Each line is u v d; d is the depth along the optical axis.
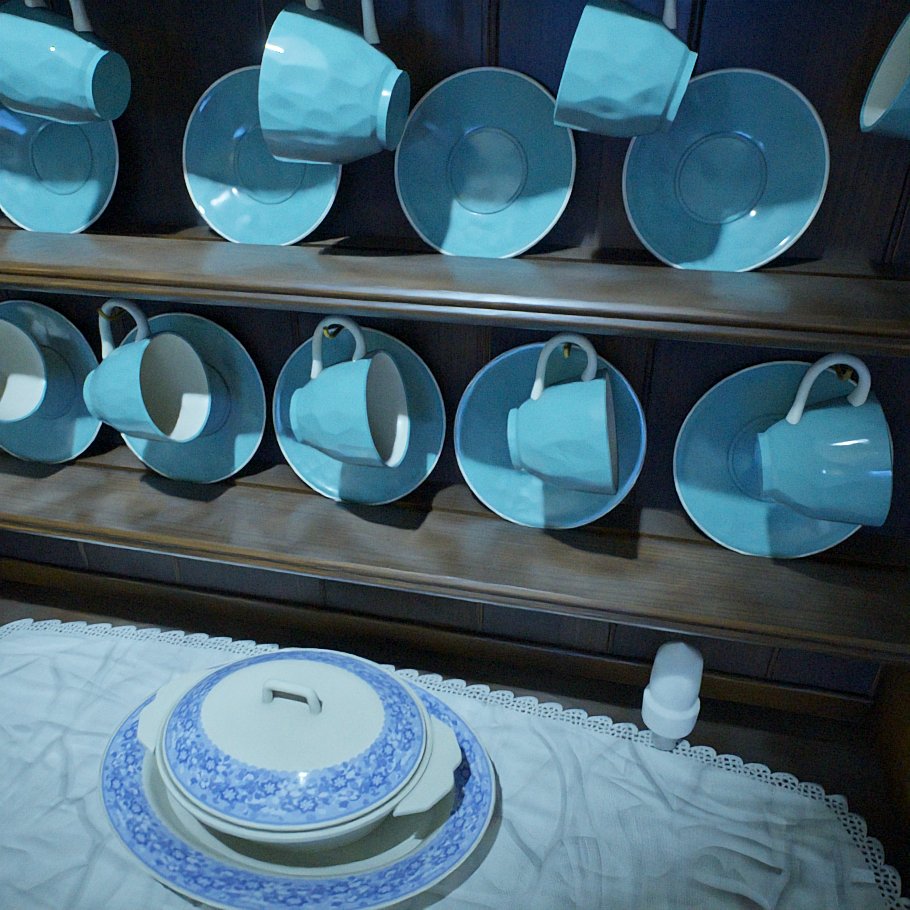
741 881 0.546
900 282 0.454
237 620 0.799
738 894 0.538
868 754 0.647
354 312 0.454
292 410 0.523
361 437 0.491
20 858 0.561
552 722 0.676
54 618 0.801
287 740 0.537
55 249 0.525
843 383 0.531
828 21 0.445
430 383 0.599
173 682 0.624
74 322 0.674
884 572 0.549
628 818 0.591
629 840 0.575
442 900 0.534
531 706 0.694
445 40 0.496
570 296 0.425
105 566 0.820
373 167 0.547
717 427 0.566
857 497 0.434
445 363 0.609
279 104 0.403
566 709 0.691
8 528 0.623
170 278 0.470
